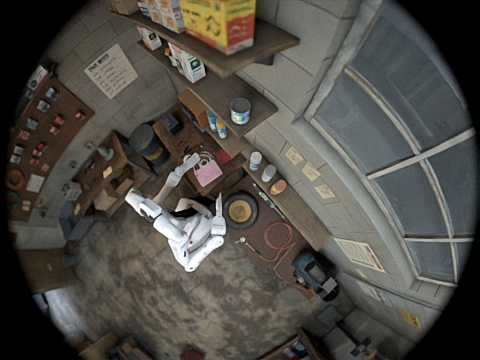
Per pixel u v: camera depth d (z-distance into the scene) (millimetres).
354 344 1246
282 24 308
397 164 392
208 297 2029
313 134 655
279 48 307
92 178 1528
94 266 2025
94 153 1599
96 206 1845
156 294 2002
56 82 617
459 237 195
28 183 816
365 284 1052
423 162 290
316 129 657
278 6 261
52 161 1068
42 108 605
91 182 1517
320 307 1978
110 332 1625
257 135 1026
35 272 946
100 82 1056
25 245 947
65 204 1576
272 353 1642
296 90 488
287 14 269
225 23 207
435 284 326
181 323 1901
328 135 618
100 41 716
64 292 1766
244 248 1599
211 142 1663
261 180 1153
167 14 261
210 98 653
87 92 1010
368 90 335
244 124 625
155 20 335
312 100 554
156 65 1427
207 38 280
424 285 397
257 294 2051
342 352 1255
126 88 1379
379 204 575
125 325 1793
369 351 851
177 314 1939
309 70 381
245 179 1749
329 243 1245
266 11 298
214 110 639
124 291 1970
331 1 164
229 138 1240
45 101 622
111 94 1276
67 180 1457
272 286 2079
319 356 1152
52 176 1178
